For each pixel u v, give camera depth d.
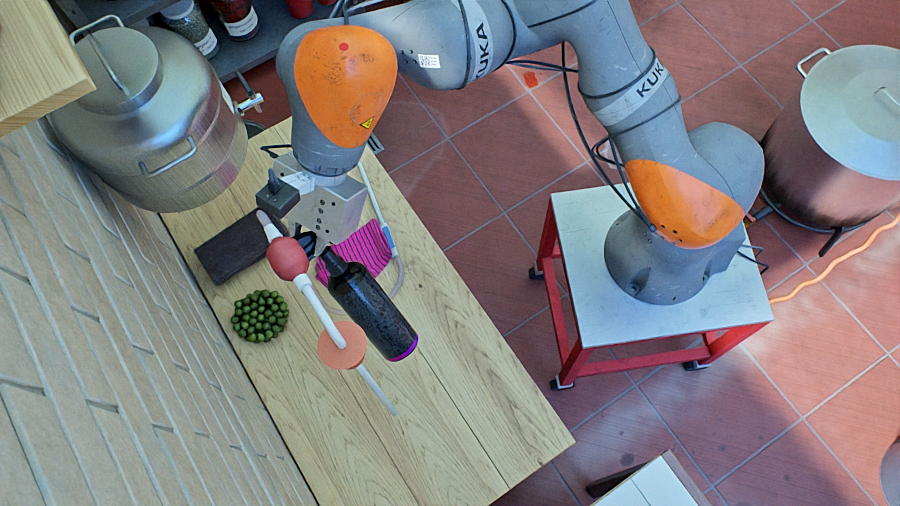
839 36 2.424
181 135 1.045
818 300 2.076
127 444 0.674
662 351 2.029
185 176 1.116
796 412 1.959
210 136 1.103
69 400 0.611
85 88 0.675
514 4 1.080
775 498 1.876
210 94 1.077
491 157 2.280
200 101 1.059
